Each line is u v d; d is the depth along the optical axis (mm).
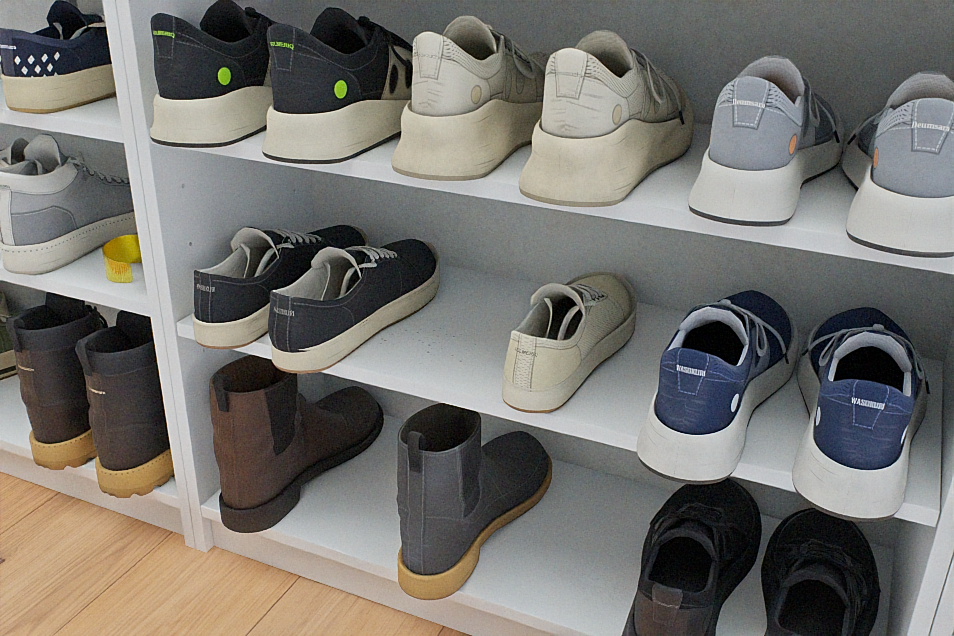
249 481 1042
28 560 1128
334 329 913
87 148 1332
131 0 864
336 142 815
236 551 1141
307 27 1107
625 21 953
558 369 840
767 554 1007
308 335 891
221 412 1008
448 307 1052
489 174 799
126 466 1107
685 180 793
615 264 1065
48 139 1075
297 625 1040
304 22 1106
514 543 1062
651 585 842
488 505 1046
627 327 967
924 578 763
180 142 841
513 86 853
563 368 846
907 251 638
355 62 821
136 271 1090
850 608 853
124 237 1092
